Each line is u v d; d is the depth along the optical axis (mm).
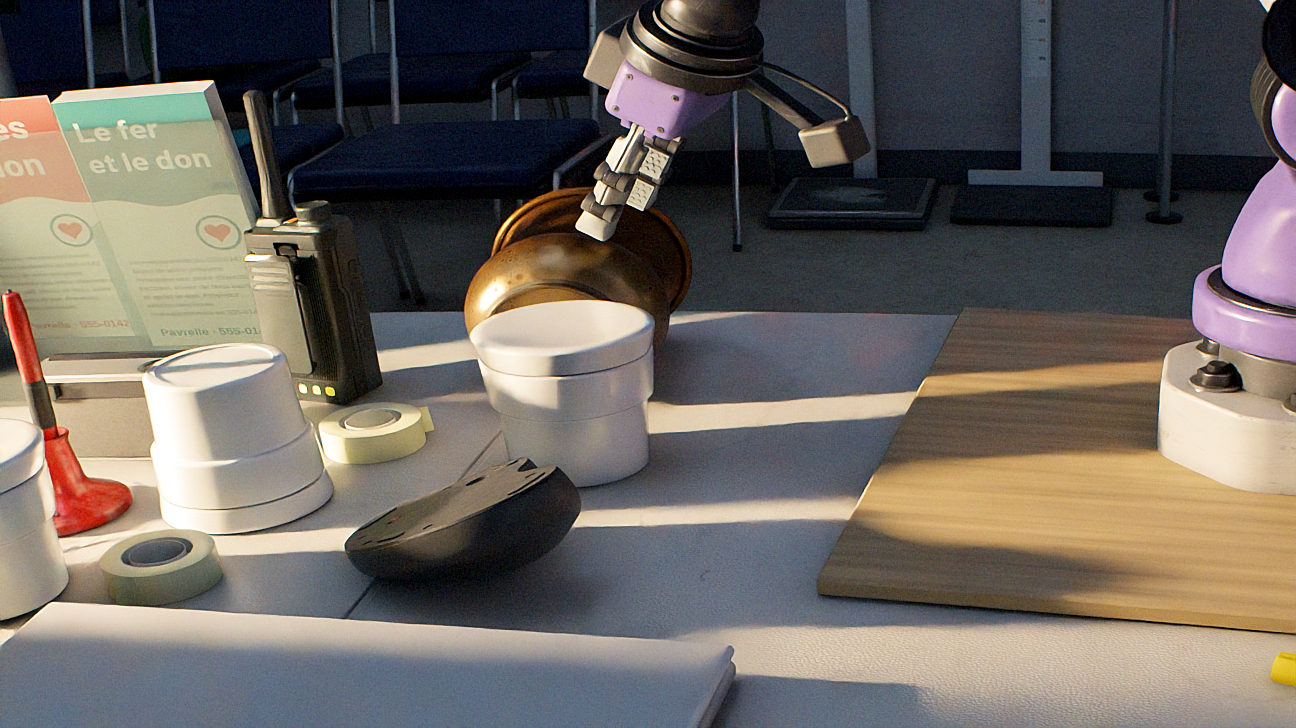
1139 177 3808
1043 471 834
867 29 3629
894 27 3708
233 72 3759
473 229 3848
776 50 3807
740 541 812
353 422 951
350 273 975
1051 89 3721
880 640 720
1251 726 641
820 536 810
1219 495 797
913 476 838
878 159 3928
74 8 3118
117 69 4183
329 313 973
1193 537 761
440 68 3529
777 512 837
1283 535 757
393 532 768
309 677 691
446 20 2945
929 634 722
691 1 771
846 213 3596
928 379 953
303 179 2742
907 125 3859
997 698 673
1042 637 712
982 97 3772
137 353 951
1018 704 668
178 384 824
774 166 3885
